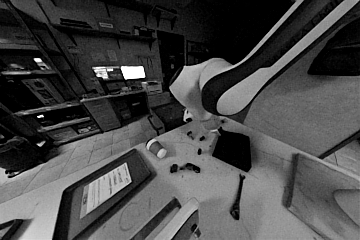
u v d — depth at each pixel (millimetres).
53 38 1243
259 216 222
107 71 1675
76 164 1147
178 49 2450
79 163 1160
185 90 216
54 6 1153
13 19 952
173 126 686
